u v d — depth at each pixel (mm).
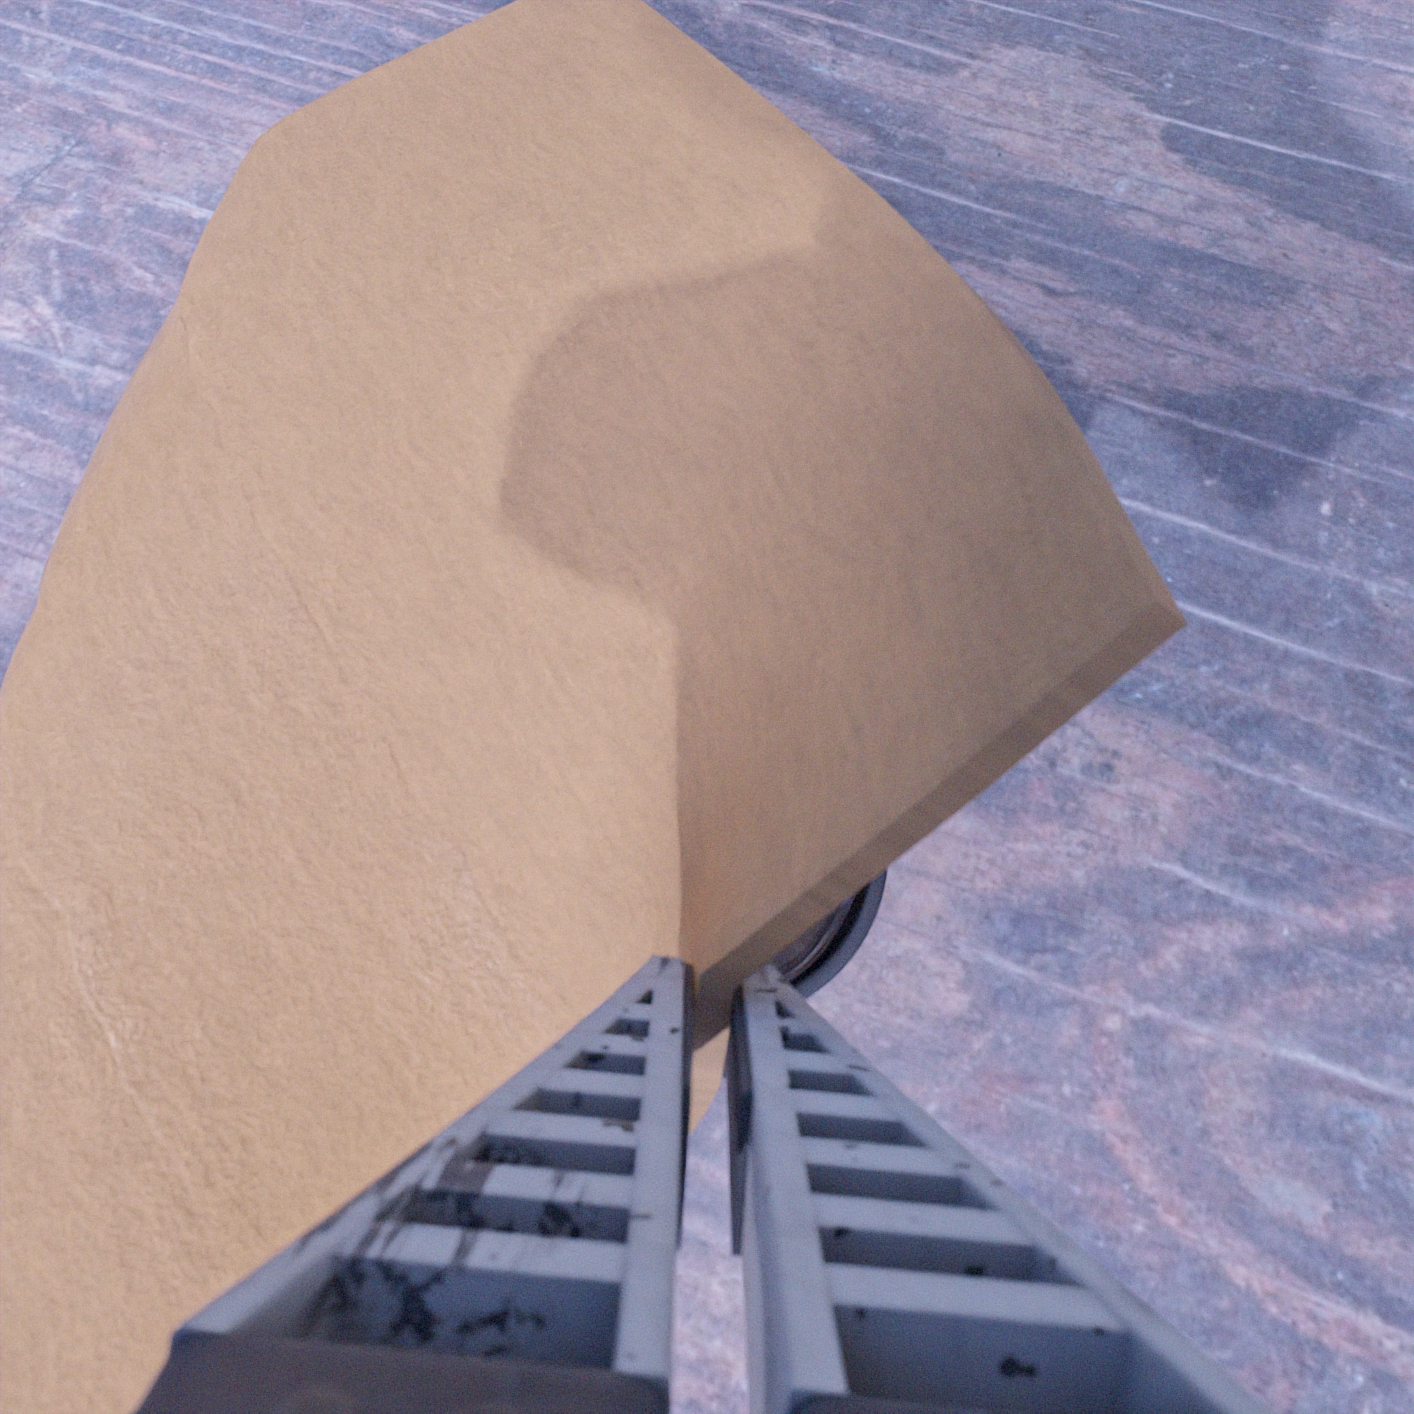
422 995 152
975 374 134
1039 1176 186
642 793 154
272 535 175
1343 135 279
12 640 226
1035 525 111
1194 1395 65
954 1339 70
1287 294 259
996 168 276
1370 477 240
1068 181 274
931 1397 70
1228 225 268
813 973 178
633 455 170
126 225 270
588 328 181
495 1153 88
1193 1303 179
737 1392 174
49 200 274
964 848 208
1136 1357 69
